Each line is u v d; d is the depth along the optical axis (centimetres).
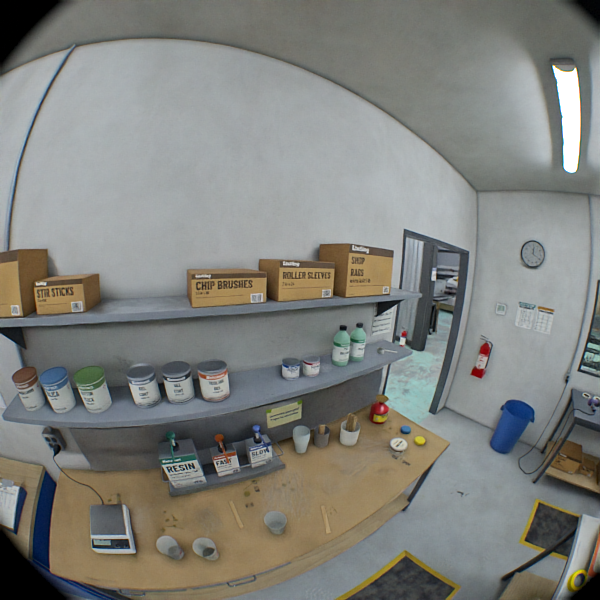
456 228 189.8
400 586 51.8
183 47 44.6
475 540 71.8
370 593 50.2
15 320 22.5
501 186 181.0
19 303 23.8
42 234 36.6
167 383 61.8
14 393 26.6
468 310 245.0
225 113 67.8
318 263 81.5
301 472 90.8
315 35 53.7
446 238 178.8
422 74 70.1
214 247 79.4
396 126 122.4
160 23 26.5
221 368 71.6
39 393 31.7
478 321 234.8
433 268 446.1
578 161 70.4
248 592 43.3
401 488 78.5
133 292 64.3
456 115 97.0
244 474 84.3
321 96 88.7
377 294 101.1
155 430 72.3
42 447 32.4
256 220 86.7
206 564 33.1
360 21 42.9
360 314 129.9
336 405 132.5
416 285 496.3
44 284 30.9
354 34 51.5
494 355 214.9
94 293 48.0
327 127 95.0
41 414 28.2
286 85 77.5
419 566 65.3
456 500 119.3
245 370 95.5
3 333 21.2
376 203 122.2
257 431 88.6
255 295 69.4
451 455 177.4
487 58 41.3
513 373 191.4
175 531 43.0
